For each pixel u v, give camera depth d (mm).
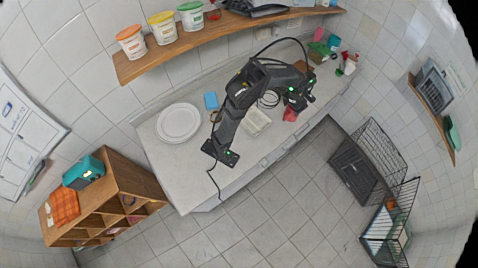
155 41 480
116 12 363
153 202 1320
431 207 623
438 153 537
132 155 1047
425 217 709
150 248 1300
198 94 943
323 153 1665
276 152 1089
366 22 758
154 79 731
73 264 1003
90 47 393
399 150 1068
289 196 1492
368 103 1252
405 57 605
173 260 1251
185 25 466
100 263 1150
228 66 965
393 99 937
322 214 1373
